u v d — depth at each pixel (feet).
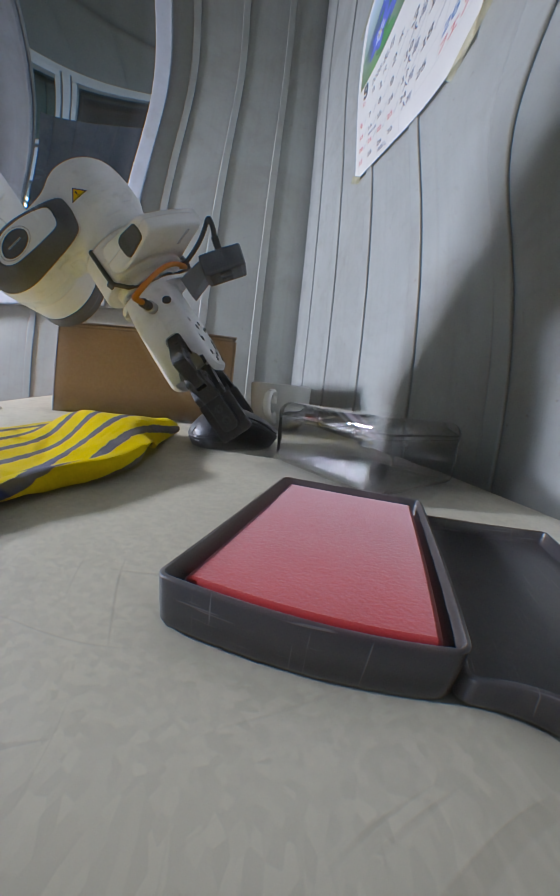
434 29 1.040
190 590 0.223
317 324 2.463
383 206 1.518
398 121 1.265
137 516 0.449
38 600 0.232
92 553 0.331
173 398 1.600
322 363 2.274
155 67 2.239
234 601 0.213
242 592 0.234
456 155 0.937
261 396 1.722
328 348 2.216
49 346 2.548
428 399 1.185
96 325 1.474
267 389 1.697
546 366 0.688
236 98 2.473
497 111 0.752
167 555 0.356
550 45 0.669
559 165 0.606
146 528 0.416
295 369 2.956
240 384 2.966
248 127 2.574
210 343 1.022
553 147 0.621
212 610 0.218
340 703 0.178
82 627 0.217
